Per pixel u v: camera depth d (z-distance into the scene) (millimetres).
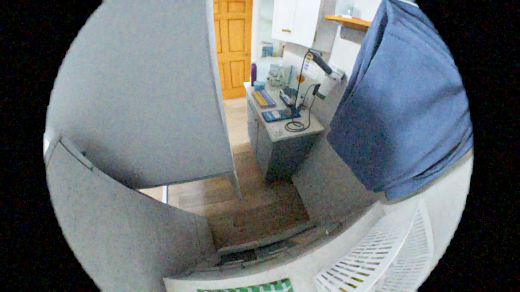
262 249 752
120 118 173
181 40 128
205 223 911
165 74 164
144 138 254
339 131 445
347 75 438
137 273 102
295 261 261
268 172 1042
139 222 250
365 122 320
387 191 287
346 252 256
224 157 454
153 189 1156
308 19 358
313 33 381
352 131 386
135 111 186
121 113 167
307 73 722
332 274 189
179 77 183
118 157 250
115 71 96
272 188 1315
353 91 317
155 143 285
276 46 5405
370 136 326
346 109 374
